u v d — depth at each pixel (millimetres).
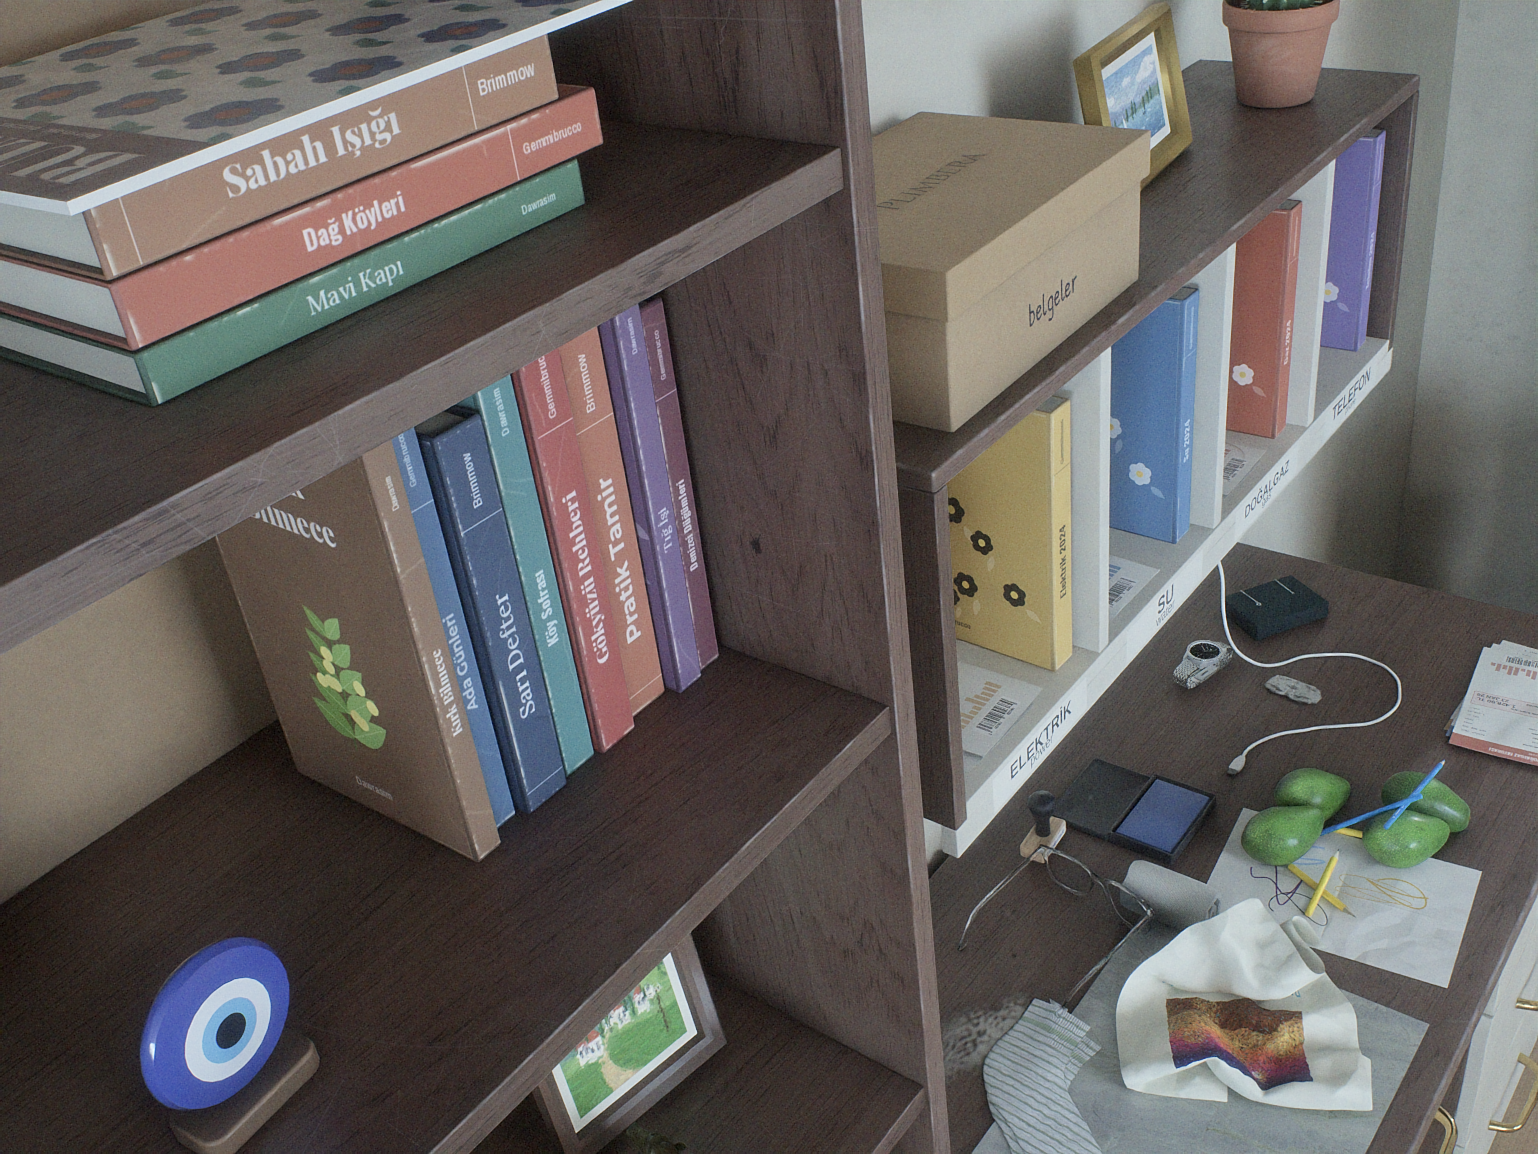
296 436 470
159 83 550
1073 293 1101
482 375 524
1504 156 2472
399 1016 667
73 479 459
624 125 722
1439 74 2404
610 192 639
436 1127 615
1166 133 1408
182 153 463
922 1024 939
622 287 569
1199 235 1249
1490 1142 2021
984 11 1318
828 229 682
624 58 709
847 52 637
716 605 865
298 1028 668
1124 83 1330
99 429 488
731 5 657
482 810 737
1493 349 2634
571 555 746
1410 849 1516
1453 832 1582
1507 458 2711
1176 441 1334
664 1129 966
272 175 511
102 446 477
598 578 766
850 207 669
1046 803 1586
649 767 792
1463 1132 1780
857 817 879
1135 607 1311
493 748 746
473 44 546
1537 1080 1983
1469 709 1732
